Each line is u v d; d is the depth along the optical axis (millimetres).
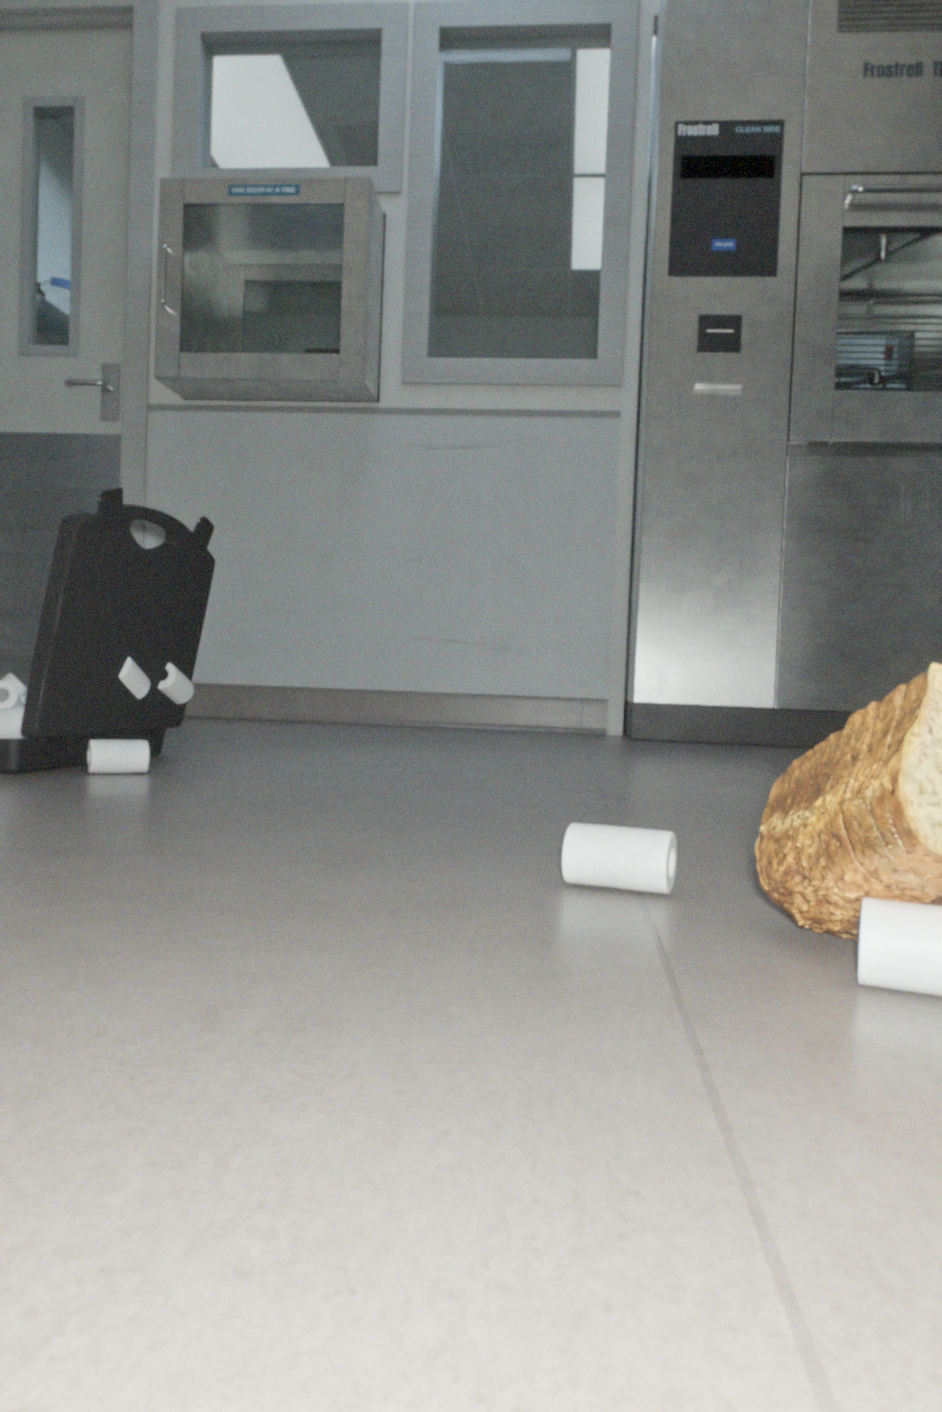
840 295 3399
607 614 2984
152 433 3096
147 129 3056
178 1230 274
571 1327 239
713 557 2707
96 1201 287
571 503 2984
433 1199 296
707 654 2717
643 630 2731
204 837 910
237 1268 258
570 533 2987
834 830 545
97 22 3109
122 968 509
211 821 1007
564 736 2818
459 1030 438
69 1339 228
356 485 3042
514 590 3008
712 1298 253
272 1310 241
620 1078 392
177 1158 314
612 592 2981
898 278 3242
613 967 544
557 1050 419
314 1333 234
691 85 2673
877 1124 359
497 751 2134
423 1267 261
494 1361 226
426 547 3028
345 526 3049
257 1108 352
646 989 507
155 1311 239
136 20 3048
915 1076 405
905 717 522
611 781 1577
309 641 3071
